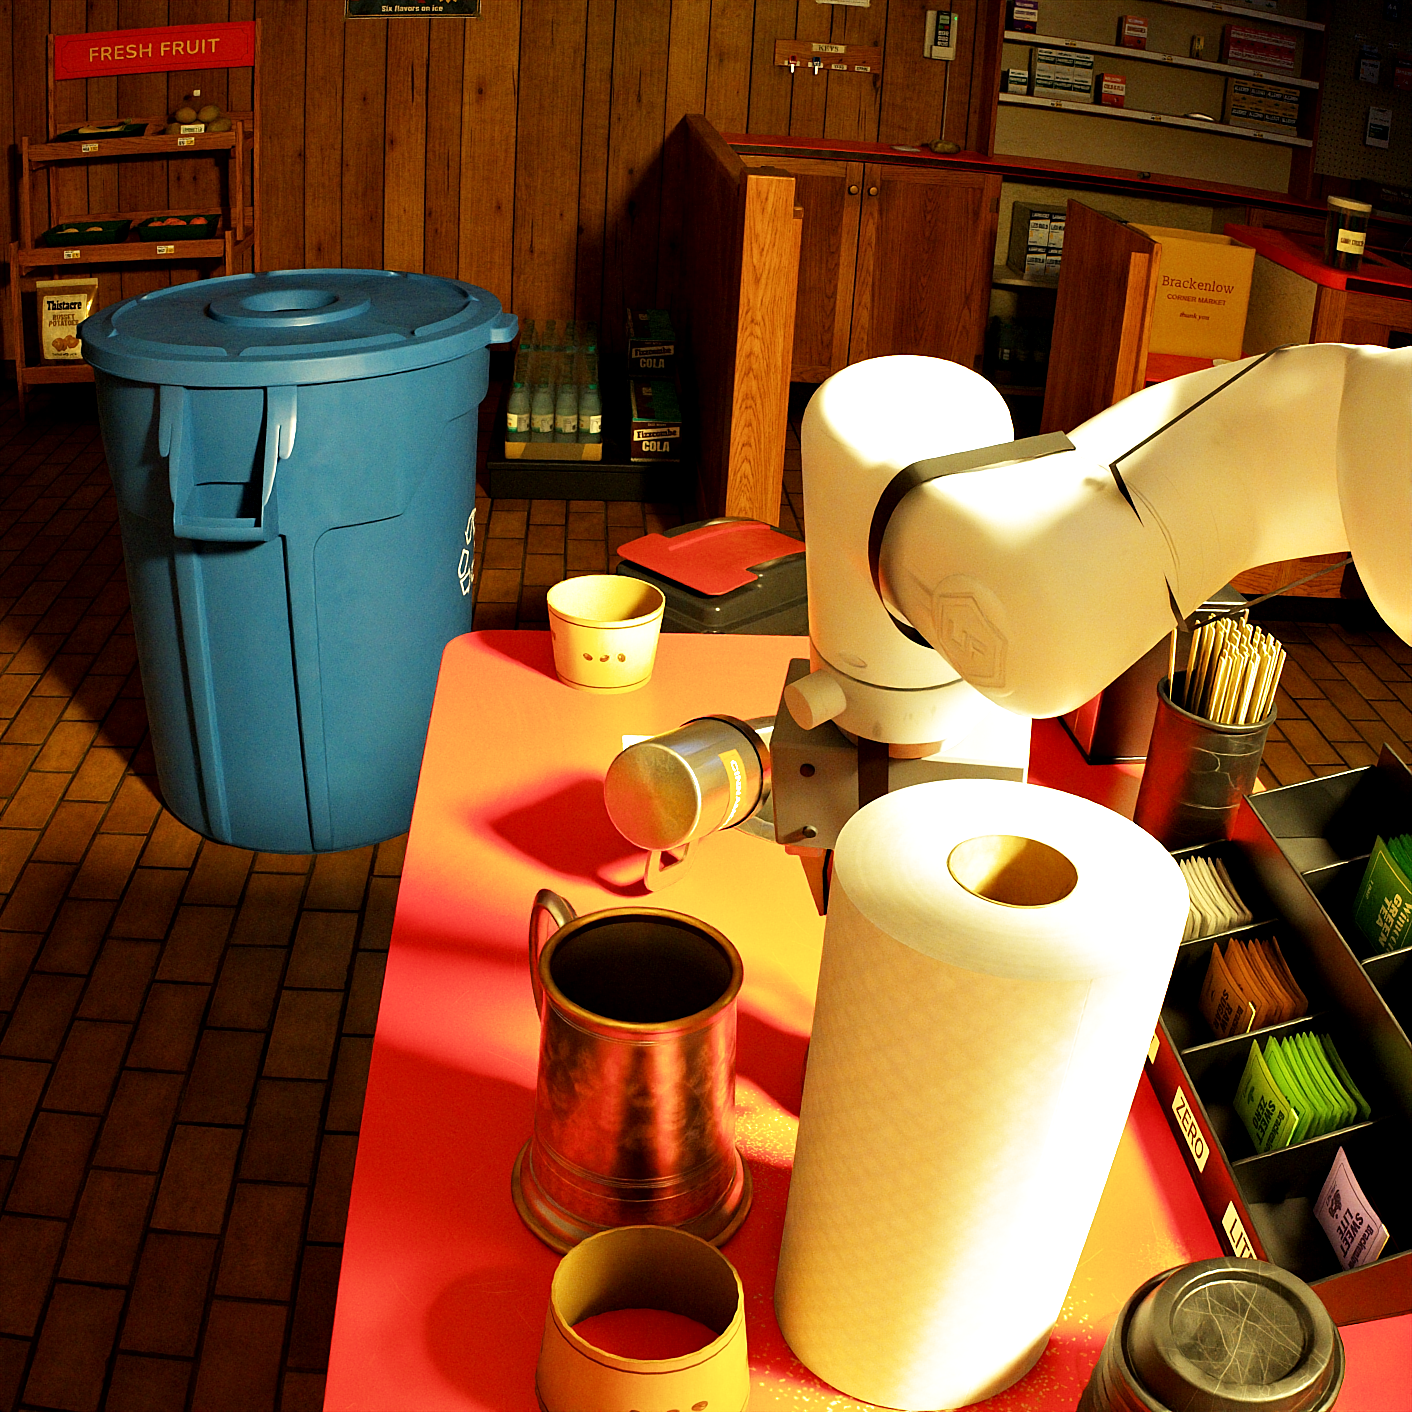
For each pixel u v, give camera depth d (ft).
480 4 14.794
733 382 10.312
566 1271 1.796
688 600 7.471
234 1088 6.267
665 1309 1.950
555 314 16.506
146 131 15.009
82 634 10.297
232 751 7.640
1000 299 16.686
